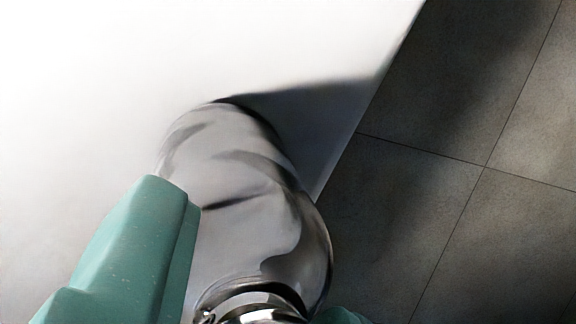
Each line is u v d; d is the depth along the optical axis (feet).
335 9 0.488
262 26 0.481
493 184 3.665
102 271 0.184
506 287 4.082
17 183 0.495
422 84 3.257
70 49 0.458
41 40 0.450
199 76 0.488
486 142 3.517
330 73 0.512
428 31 3.128
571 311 4.359
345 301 3.825
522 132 3.541
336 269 3.696
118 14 0.454
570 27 3.300
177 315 0.190
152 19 0.461
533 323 4.313
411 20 0.510
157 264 0.203
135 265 0.193
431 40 3.154
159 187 0.255
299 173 0.549
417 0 0.502
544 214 3.865
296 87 0.511
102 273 0.183
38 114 0.474
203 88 0.494
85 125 0.486
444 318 4.082
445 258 3.846
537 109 3.493
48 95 0.469
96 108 0.482
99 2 0.447
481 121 3.445
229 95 0.501
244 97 0.505
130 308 0.171
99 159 0.502
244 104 0.507
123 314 0.166
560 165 3.716
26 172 0.493
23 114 0.471
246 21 0.477
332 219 3.525
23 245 0.521
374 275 3.782
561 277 4.166
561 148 3.659
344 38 0.501
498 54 3.277
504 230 3.849
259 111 0.513
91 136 0.491
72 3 0.443
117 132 0.495
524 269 4.045
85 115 0.483
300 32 0.490
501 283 4.055
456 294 4.007
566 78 3.443
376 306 3.900
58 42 0.453
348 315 0.302
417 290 3.916
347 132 0.543
